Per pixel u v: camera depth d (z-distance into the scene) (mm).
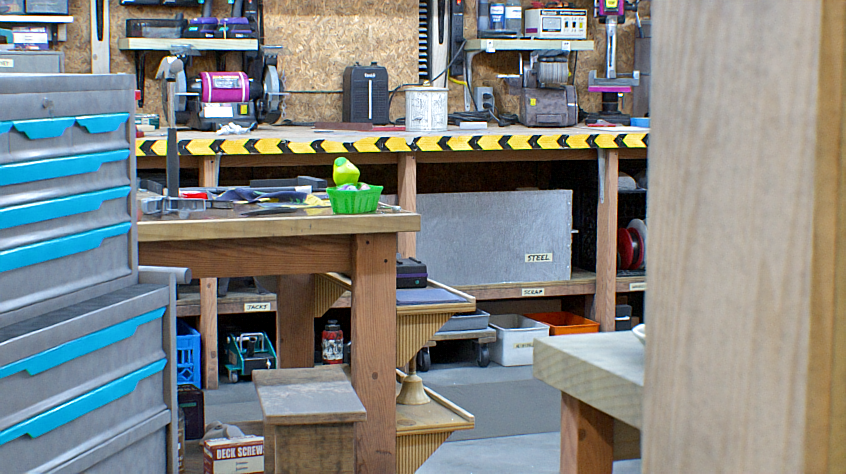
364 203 3024
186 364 4910
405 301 3092
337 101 5783
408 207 5109
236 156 4968
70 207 2273
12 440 2034
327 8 5716
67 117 2258
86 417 2241
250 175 5695
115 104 2408
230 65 5620
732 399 684
